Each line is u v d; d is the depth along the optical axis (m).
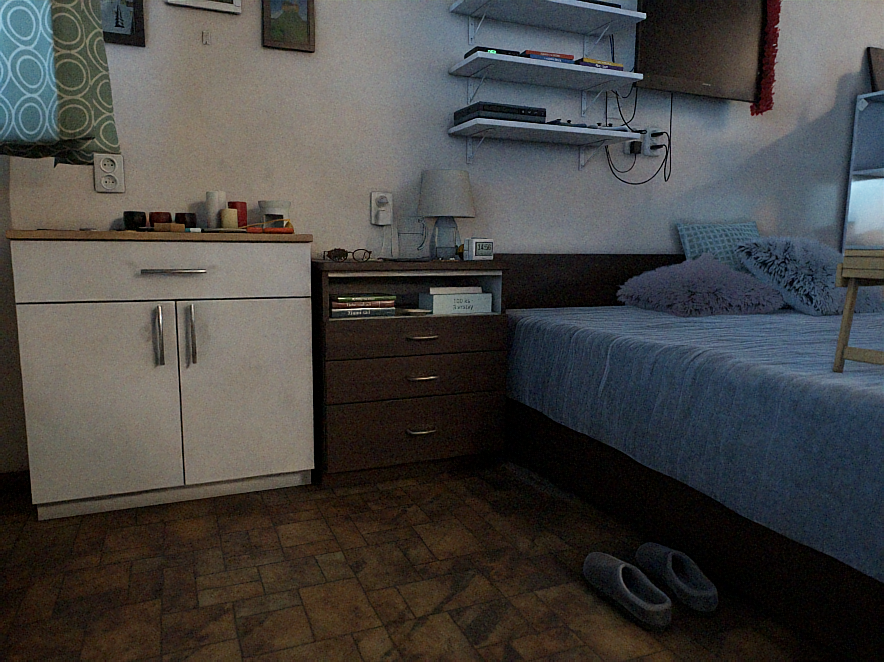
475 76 2.390
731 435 1.394
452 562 1.585
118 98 1.976
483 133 2.380
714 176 2.939
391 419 2.023
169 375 1.810
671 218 2.875
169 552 1.620
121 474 1.796
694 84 2.676
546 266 2.611
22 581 1.475
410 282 2.399
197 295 1.810
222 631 1.295
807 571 1.242
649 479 1.648
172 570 1.532
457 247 2.260
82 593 1.428
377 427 2.008
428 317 2.027
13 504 1.900
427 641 1.270
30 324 1.662
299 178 2.220
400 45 2.294
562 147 2.608
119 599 1.406
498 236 2.550
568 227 2.671
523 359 2.214
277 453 1.961
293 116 2.184
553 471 2.069
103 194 1.995
